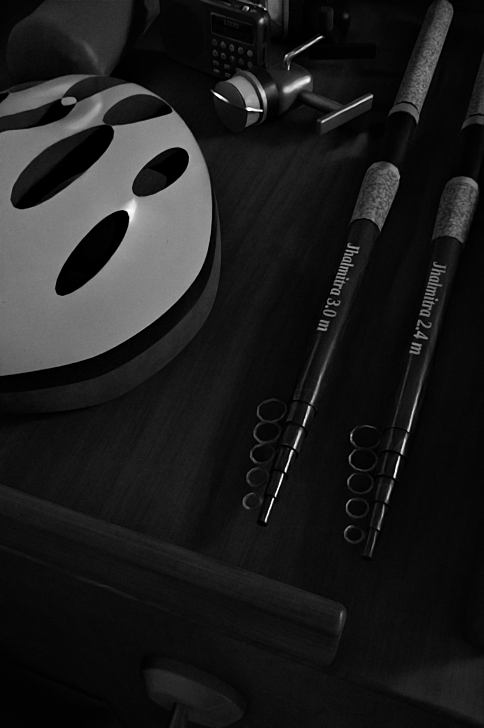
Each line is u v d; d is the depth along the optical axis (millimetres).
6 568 401
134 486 380
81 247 508
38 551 346
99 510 372
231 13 597
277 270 487
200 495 376
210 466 387
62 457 394
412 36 700
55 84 421
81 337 374
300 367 410
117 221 391
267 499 356
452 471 381
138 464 389
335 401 413
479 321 451
